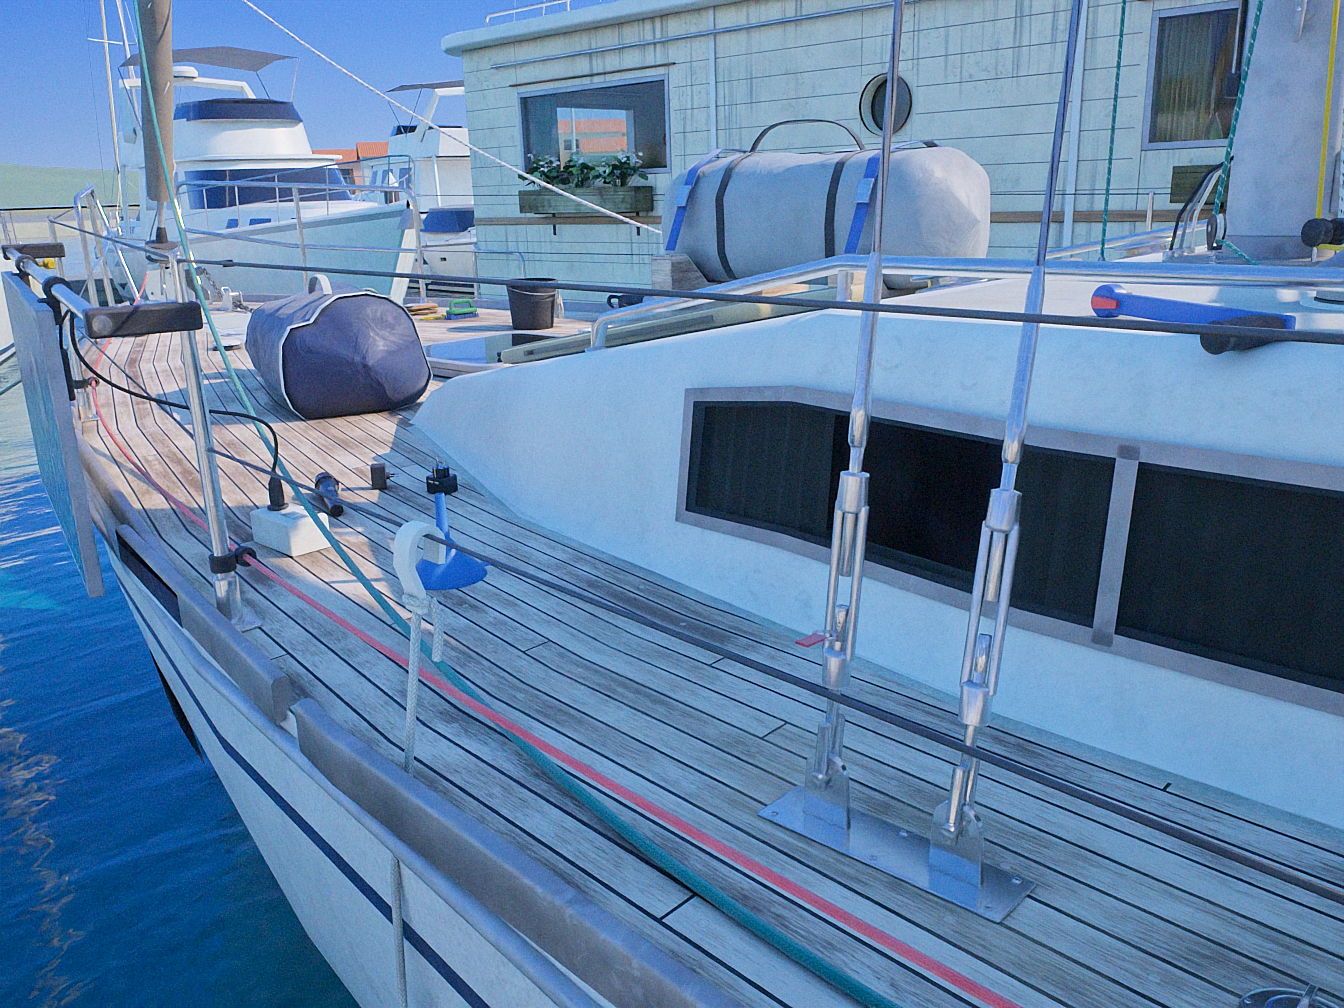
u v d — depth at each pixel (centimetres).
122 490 234.1
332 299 294.5
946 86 531.9
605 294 725.8
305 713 125.7
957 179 251.0
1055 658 125.2
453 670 137.9
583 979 90.0
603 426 195.2
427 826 105.8
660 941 91.3
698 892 96.3
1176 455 113.6
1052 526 127.0
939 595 136.6
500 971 103.2
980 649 95.3
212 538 158.3
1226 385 112.1
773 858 102.0
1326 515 106.7
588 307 516.0
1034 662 127.0
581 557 188.0
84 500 187.5
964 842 96.2
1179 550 116.2
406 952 123.7
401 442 272.4
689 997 79.7
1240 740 111.5
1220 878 97.0
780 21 579.7
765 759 119.7
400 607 167.7
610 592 171.1
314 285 317.2
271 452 212.3
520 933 97.9
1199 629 115.4
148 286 593.4
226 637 148.1
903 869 99.1
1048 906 94.0
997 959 87.8
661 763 119.6
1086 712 122.4
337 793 123.5
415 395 312.5
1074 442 121.2
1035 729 124.7
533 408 217.0
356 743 117.8
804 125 591.7
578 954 89.7
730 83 618.7
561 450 206.0
